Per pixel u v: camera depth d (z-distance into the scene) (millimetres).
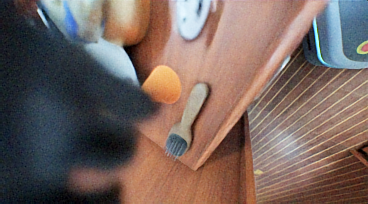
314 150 734
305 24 63
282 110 729
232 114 123
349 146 618
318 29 386
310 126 683
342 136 615
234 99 136
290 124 742
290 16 75
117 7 109
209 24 111
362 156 572
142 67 199
